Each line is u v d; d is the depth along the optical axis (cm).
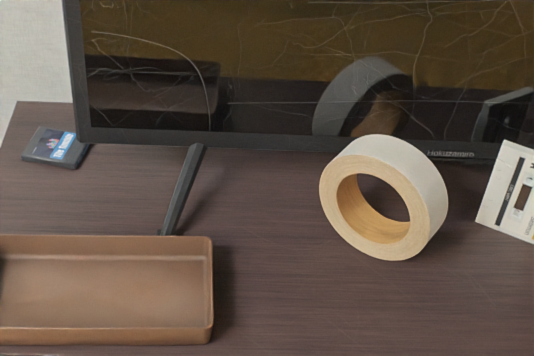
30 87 91.4
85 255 69.6
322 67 68.7
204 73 68.7
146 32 65.7
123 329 61.2
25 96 92.2
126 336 61.9
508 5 65.0
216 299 67.7
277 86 69.9
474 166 84.3
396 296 69.5
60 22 85.6
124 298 66.6
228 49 67.1
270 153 83.3
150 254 70.2
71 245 68.9
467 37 67.1
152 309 66.0
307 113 72.1
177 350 63.3
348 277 70.8
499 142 75.2
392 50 67.7
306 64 68.4
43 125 84.0
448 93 71.1
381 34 66.6
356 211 73.7
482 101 71.8
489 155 76.4
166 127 72.7
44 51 88.1
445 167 83.8
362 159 67.0
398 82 70.1
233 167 81.1
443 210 68.3
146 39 66.2
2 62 88.9
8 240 68.0
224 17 65.0
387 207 78.3
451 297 69.8
